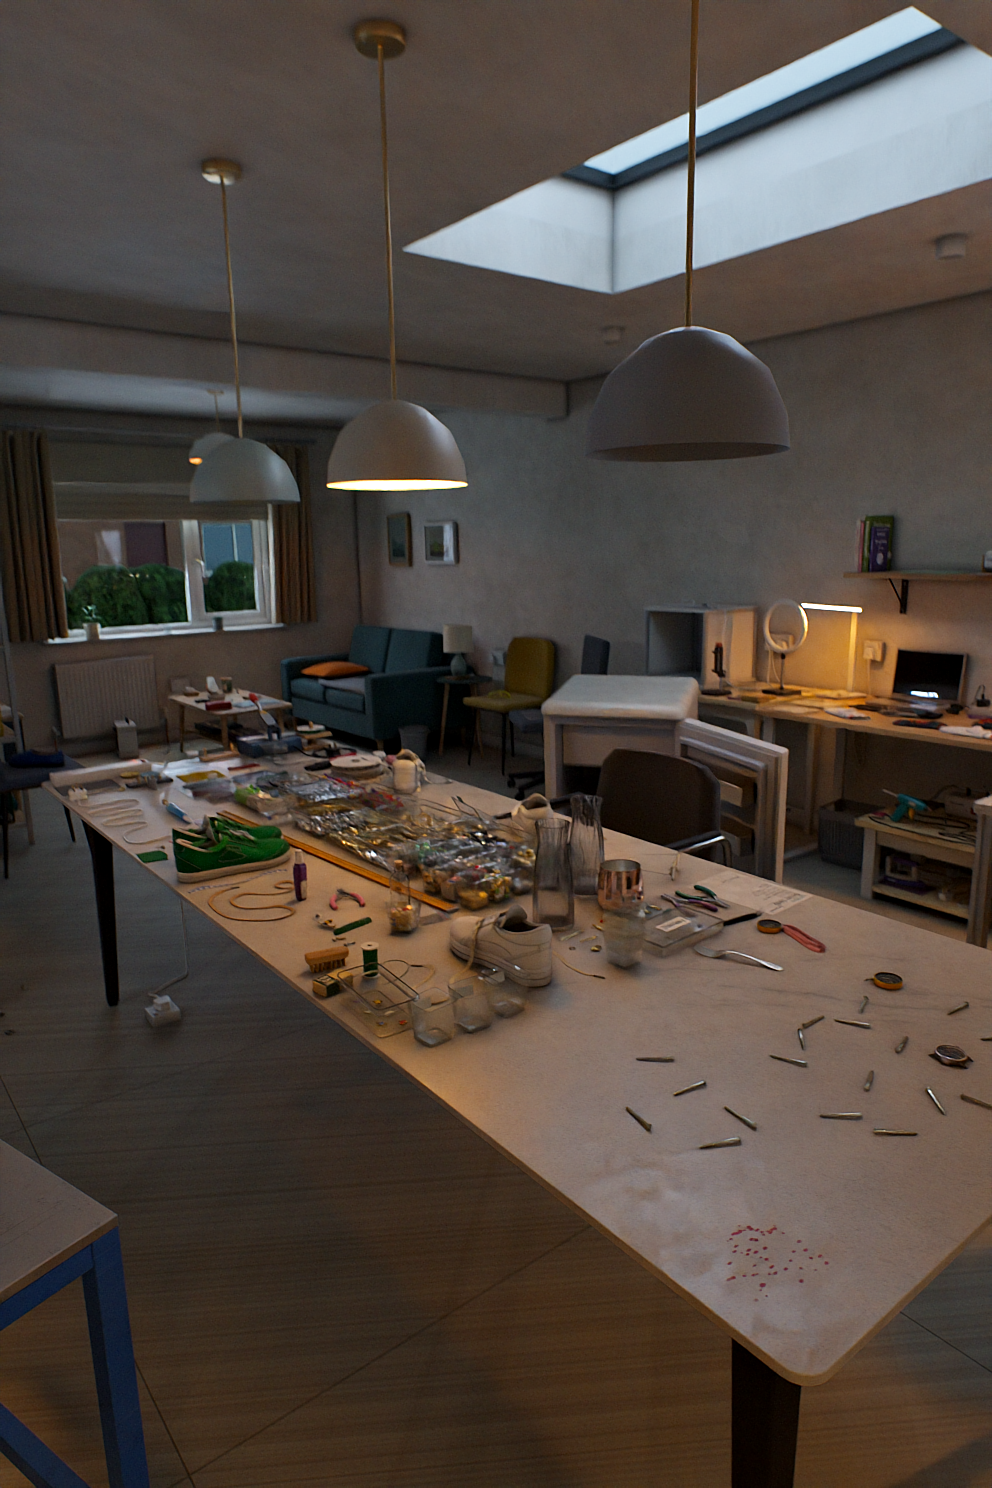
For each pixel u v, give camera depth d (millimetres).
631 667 5693
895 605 4308
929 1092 1213
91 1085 2630
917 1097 1211
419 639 6949
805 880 4111
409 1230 2050
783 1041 1352
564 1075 1275
